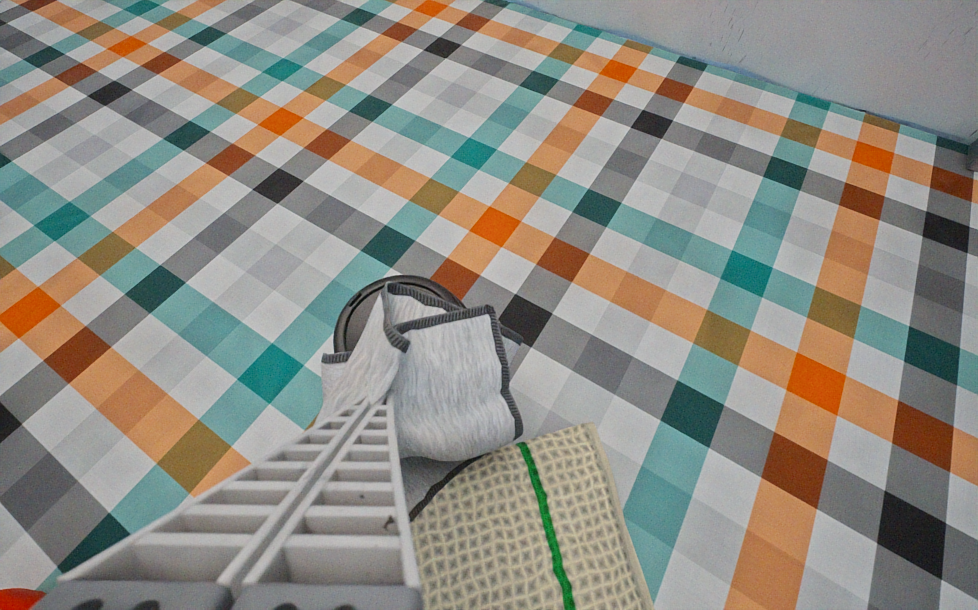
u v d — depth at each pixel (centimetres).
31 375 27.9
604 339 28.8
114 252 32.9
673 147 38.3
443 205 35.0
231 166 37.6
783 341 28.6
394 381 15.4
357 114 41.0
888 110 39.9
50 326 29.7
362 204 35.2
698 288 30.8
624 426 25.9
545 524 21.3
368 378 14.5
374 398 14.2
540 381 27.4
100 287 31.3
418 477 22.3
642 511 23.5
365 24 49.2
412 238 33.3
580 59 45.3
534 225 33.9
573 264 31.9
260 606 6.7
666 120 40.2
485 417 17.3
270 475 10.6
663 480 24.3
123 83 43.9
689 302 30.2
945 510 23.4
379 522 8.7
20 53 46.8
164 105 42.0
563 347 28.5
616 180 36.3
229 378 27.7
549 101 41.8
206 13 50.7
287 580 8.1
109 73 44.8
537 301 30.4
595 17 47.7
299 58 45.8
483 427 17.2
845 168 36.8
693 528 23.1
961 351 28.1
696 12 42.1
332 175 36.9
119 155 38.4
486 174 36.8
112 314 30.1
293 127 40.1
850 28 36.6
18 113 41.6
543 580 20.1
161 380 27.6
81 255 32.8
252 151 38.5
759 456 24.9
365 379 15.8
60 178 37.0
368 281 31.3
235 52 46.5
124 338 29.2
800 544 22.7
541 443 23.9
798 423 25.9
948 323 29.2
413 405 16.0
